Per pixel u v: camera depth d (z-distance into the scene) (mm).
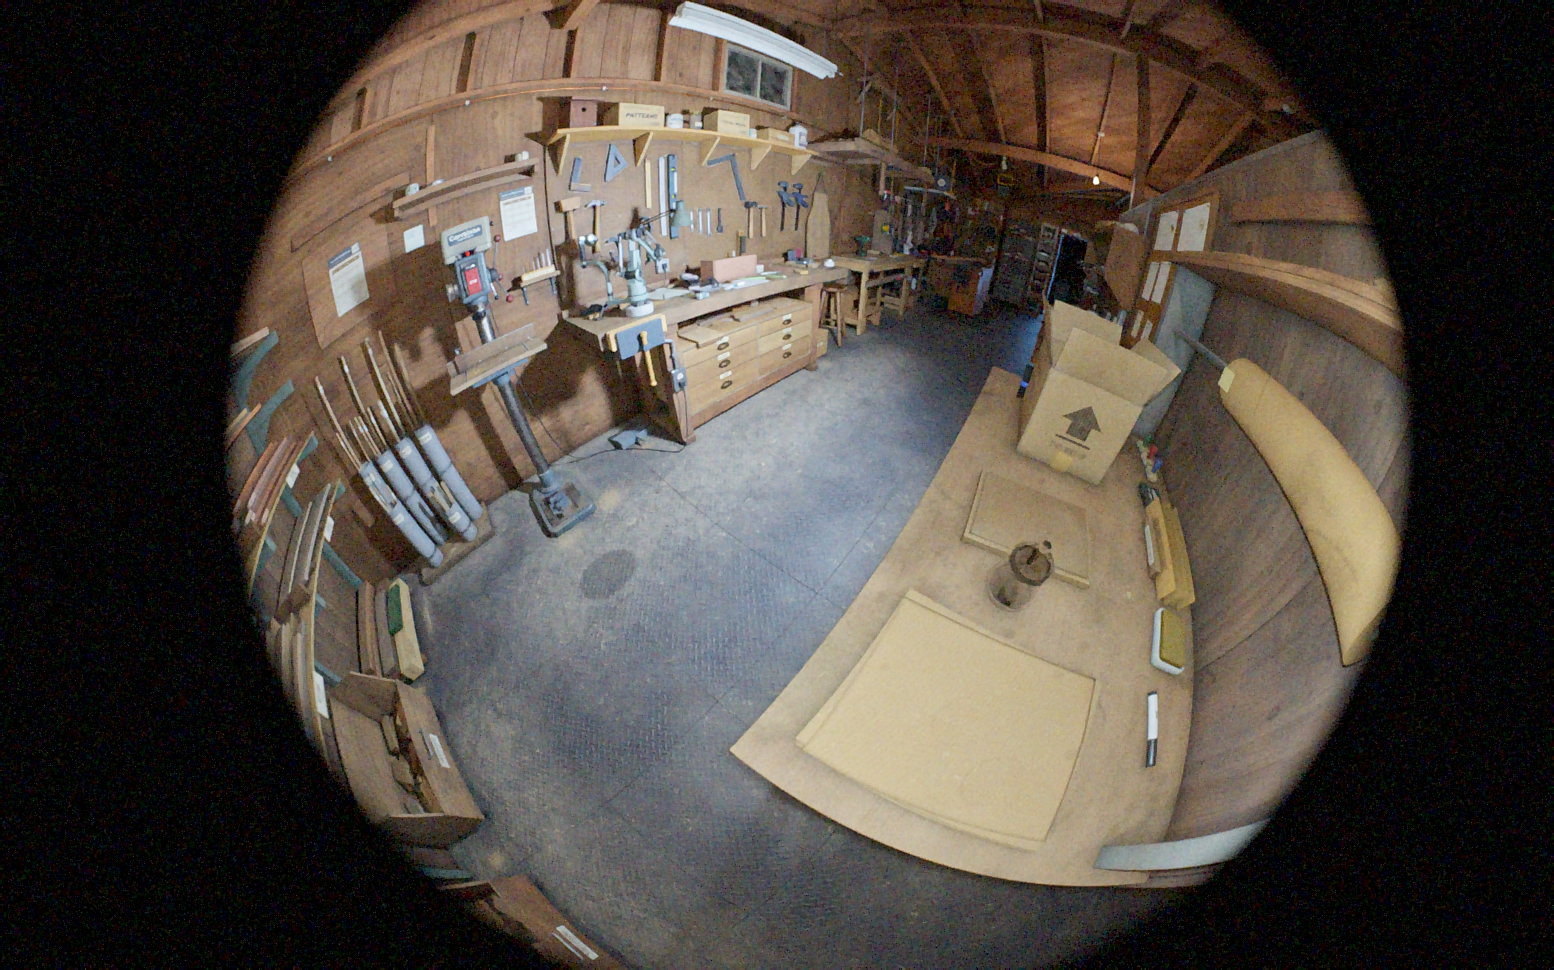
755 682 997
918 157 4063
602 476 1766
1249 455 313
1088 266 1881
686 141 1563
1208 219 452
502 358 974
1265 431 201
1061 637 382
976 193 5344
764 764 263
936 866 403
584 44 672
